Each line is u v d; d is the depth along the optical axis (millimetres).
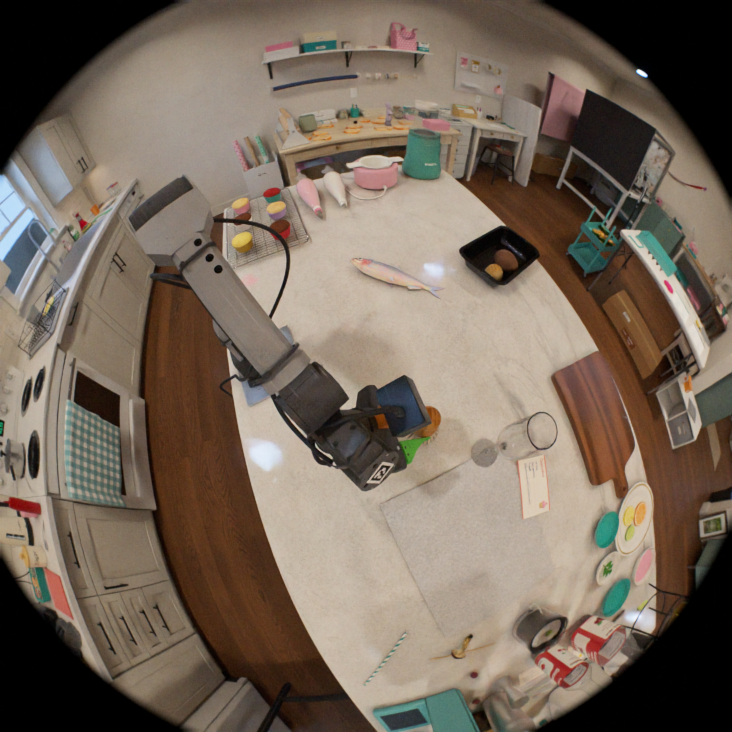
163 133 1313
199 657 629
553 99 1414
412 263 708
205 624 898
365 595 388
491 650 286
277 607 1012
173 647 540
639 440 1215
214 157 1834
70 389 754
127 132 1051
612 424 467
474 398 545
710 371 749
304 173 2060
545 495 440
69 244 1106
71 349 864
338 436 281
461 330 614
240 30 674
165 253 198
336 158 2348
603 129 1217
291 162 1634
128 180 1503
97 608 332
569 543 381
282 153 1520
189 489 1303
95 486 731
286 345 258
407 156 865
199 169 1869
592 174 2617
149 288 1879
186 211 203
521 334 604
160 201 192
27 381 637
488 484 464
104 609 365
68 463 602
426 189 883
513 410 527
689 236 1274
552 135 1972
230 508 1265
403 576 403
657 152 943
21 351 668
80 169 878
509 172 2604
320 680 746
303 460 509
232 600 1012
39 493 402
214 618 933
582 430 473
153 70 641
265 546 1177
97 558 544
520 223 2161
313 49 1022
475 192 2387
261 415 550
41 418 547
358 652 321
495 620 328
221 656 776
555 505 428
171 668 397
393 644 328
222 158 1884
